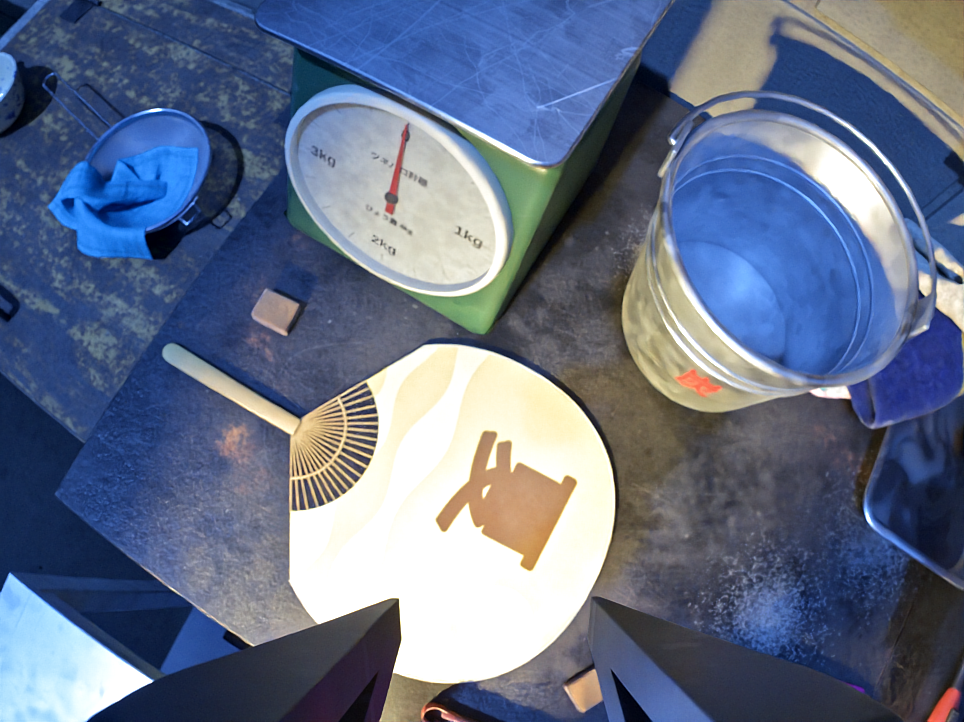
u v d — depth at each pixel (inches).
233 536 20.14
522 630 20.18
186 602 37.71
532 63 14.45
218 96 32.59
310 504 20.63
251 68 33.23
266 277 22.30
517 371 22.17
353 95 16.22
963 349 21.10
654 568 21.07
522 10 14.86
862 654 20.84
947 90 18.18
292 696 3.28
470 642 19.94
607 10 15.12
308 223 21.95
